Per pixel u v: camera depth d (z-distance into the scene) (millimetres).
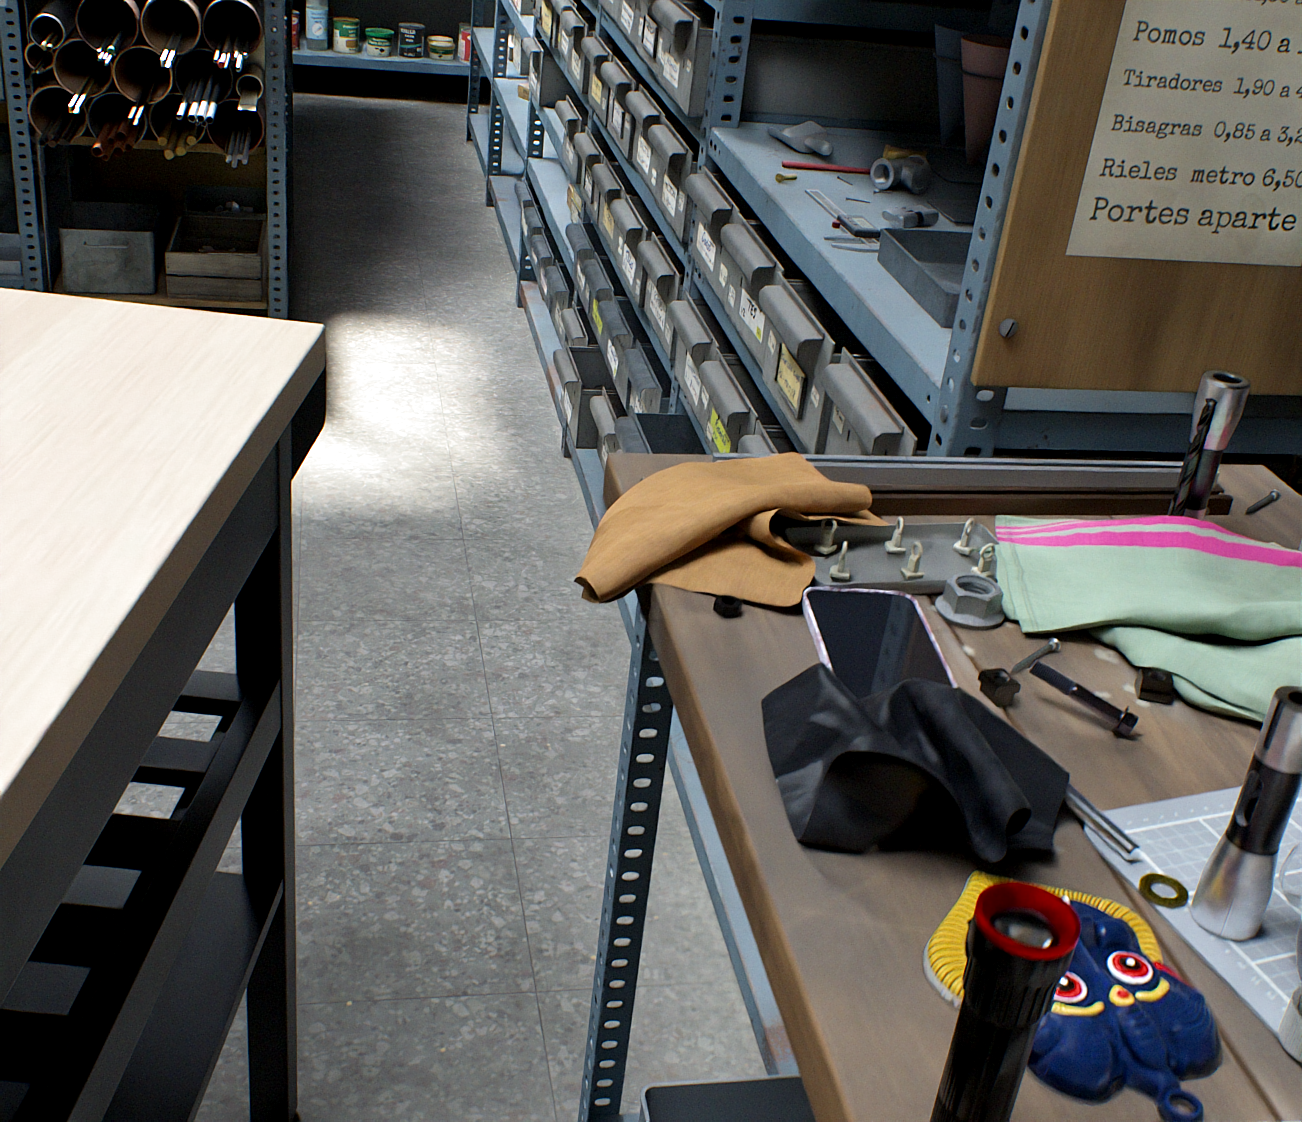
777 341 1683
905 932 722
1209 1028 663
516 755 2346
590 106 2968
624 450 2133
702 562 1006
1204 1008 671
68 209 3622
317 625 2614
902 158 1857
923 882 756
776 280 1687
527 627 2679
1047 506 1142
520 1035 1850
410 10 6377
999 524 1120
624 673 2581
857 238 1645
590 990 1928
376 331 3854
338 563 2807
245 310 3887
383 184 5025
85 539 937
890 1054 653
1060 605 989
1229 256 1208
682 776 2218
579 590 2812
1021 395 1289
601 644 2655
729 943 1954
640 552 989
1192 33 1114
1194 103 1140
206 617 1133
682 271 2425
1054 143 1137
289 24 4107
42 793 771
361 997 1877
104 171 4159
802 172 1889
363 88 6222
